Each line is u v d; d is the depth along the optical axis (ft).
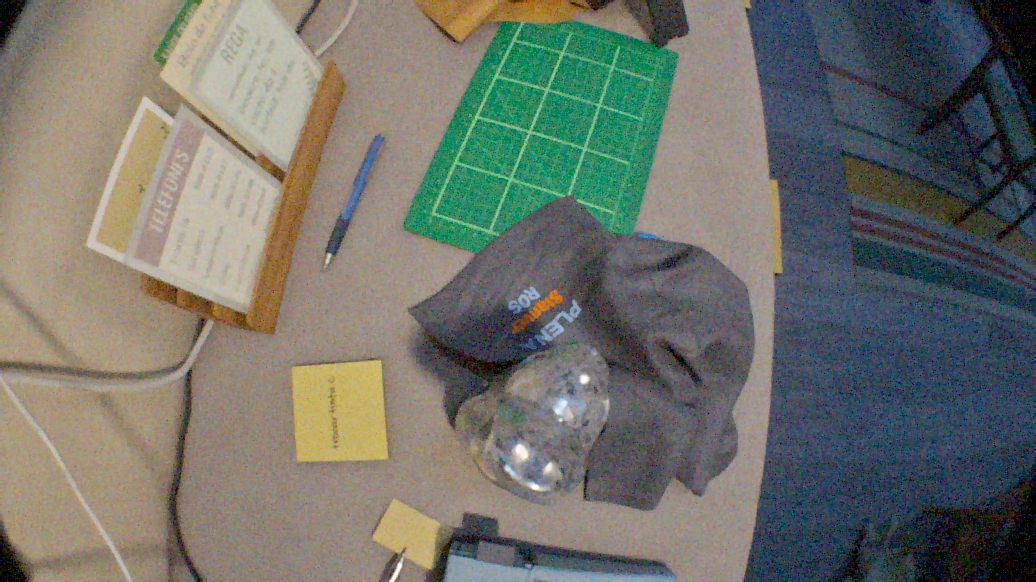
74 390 0.780
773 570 3.272
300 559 1.106
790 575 3.246
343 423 1.173
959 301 3.775
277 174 1.252
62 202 0.703
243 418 1.202
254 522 1.130
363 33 1.516
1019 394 3.434
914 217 4.021
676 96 1.424
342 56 1.492
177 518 1.124
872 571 2.829
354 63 1.481
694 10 1.527
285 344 1.252
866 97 4.403
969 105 4.489
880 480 3.400
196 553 1.099
